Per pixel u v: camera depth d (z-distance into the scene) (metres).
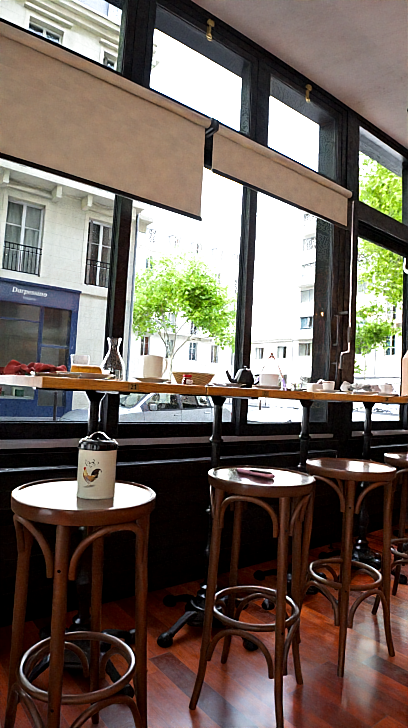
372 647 1.948
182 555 2.438
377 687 1.661
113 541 2.192
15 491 1.183
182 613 2.200
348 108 3.566
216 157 2.643
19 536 1.194
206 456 2.659
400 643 1.984
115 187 2.246
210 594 1.536
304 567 1.994
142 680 1.186
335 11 2.628
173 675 1.697
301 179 3.102
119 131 2.263
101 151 2.199
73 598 2.157
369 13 2.418
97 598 1.374
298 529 1.675
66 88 2.095
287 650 1.463
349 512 1.803
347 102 3.514
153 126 2.389
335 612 1.792
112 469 1.216
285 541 1.461
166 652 1.852
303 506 1.653
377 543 3.412
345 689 1.647
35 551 1.962
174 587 2.494
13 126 1.942
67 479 1.385
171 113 2.463
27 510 1.067
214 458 2.124
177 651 1.864
